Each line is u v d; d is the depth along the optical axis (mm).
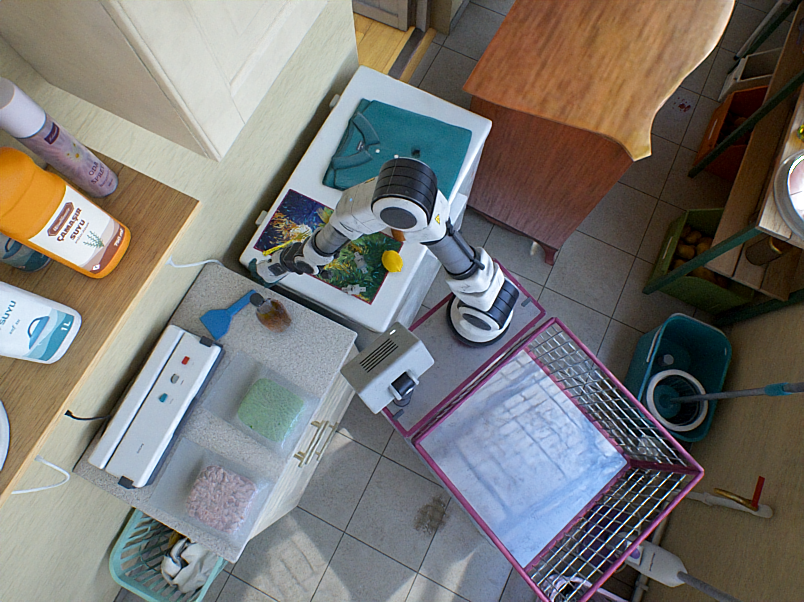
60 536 1328
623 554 1180
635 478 2181
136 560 1903
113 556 1599
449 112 1552
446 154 1497
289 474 1478
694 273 2222
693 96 2575
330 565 1978
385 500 2043
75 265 683
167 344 1244
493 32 2668
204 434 1260
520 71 1485
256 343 1323
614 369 2196
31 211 575
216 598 1944
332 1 1390
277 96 1345
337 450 2093
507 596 1956
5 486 666
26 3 522
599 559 1965
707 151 2353
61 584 1450
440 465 1590
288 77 1354
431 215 869
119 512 1587
